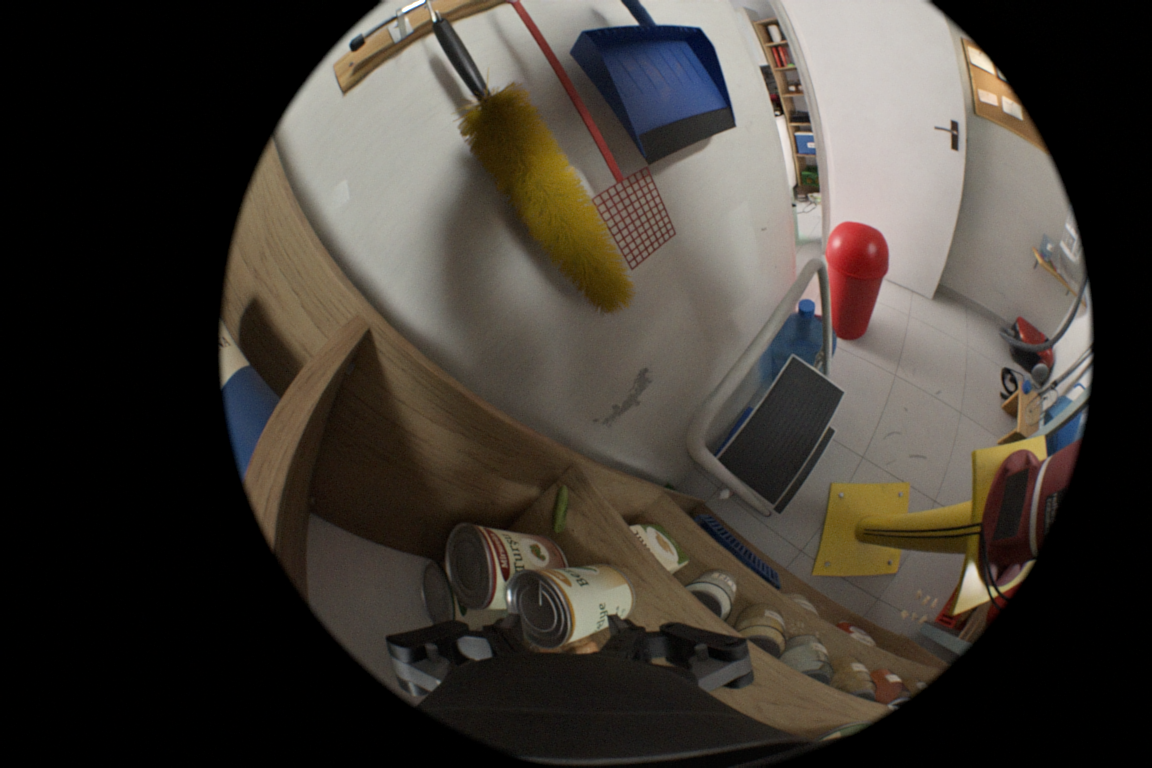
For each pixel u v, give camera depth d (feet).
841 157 2.767
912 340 2.814
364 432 0.370
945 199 1.598
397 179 0.464
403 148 0.414
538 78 0.605
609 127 0.941
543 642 0.273
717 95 0.961
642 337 1.678
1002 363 1.363
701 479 3.190
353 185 0.315
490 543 0.511
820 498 2.344
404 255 0.622
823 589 1.533
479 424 0.667
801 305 2.413
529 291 1.078
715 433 3.286
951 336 2.358
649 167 1.186
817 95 2.185
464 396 0.606
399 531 0.470
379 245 0.521
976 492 0.282
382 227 0.502
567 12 0.405
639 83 0.739
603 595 0.468
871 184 2.678
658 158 0.940
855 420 2.712
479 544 0.496
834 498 2.226
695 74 0.845
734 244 1.932
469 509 0.717
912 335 2.855
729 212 1.742
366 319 0.337
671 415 2.317
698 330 2.057
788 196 2.247
